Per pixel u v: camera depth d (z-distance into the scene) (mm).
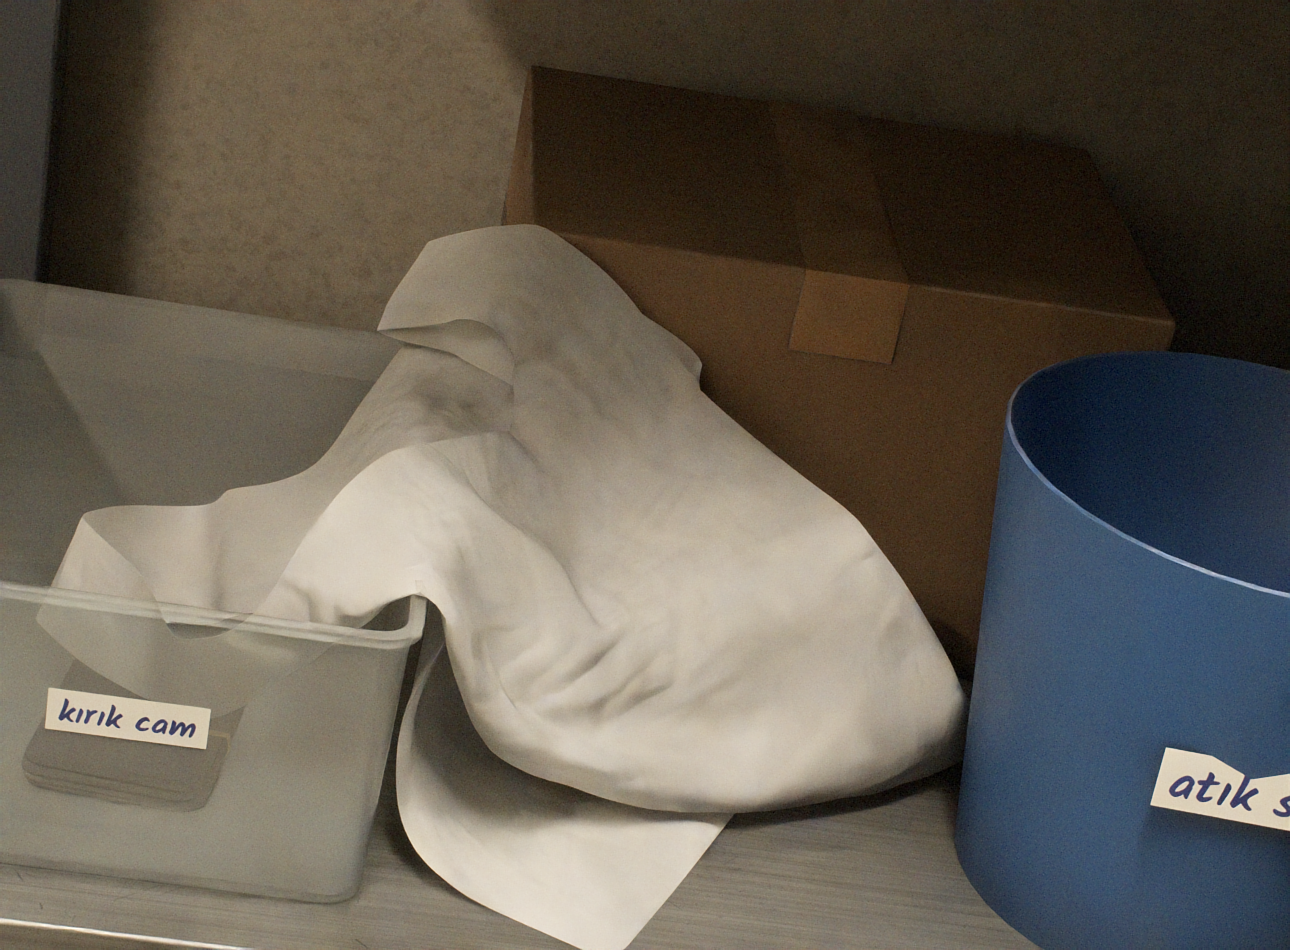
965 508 1297
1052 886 1142
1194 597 1046
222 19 1454
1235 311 1543
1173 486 1246
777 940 1131
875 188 1343
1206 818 1093
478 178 1497
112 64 1464
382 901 1108
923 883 1185
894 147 1401
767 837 1196
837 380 1264
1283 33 1471
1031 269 1284
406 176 1496
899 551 1306
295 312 1530
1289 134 1497
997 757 1153
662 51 1467
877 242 1280
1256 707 1062
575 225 1236
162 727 1053
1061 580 1087
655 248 1231
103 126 1479
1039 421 1190
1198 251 1526
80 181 1493
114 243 1509
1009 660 1131
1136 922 1128
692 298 1244
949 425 1277
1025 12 1462
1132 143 1497
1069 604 1086
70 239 1508
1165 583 1050
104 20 1453
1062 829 1127
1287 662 1049
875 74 1476
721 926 1133
